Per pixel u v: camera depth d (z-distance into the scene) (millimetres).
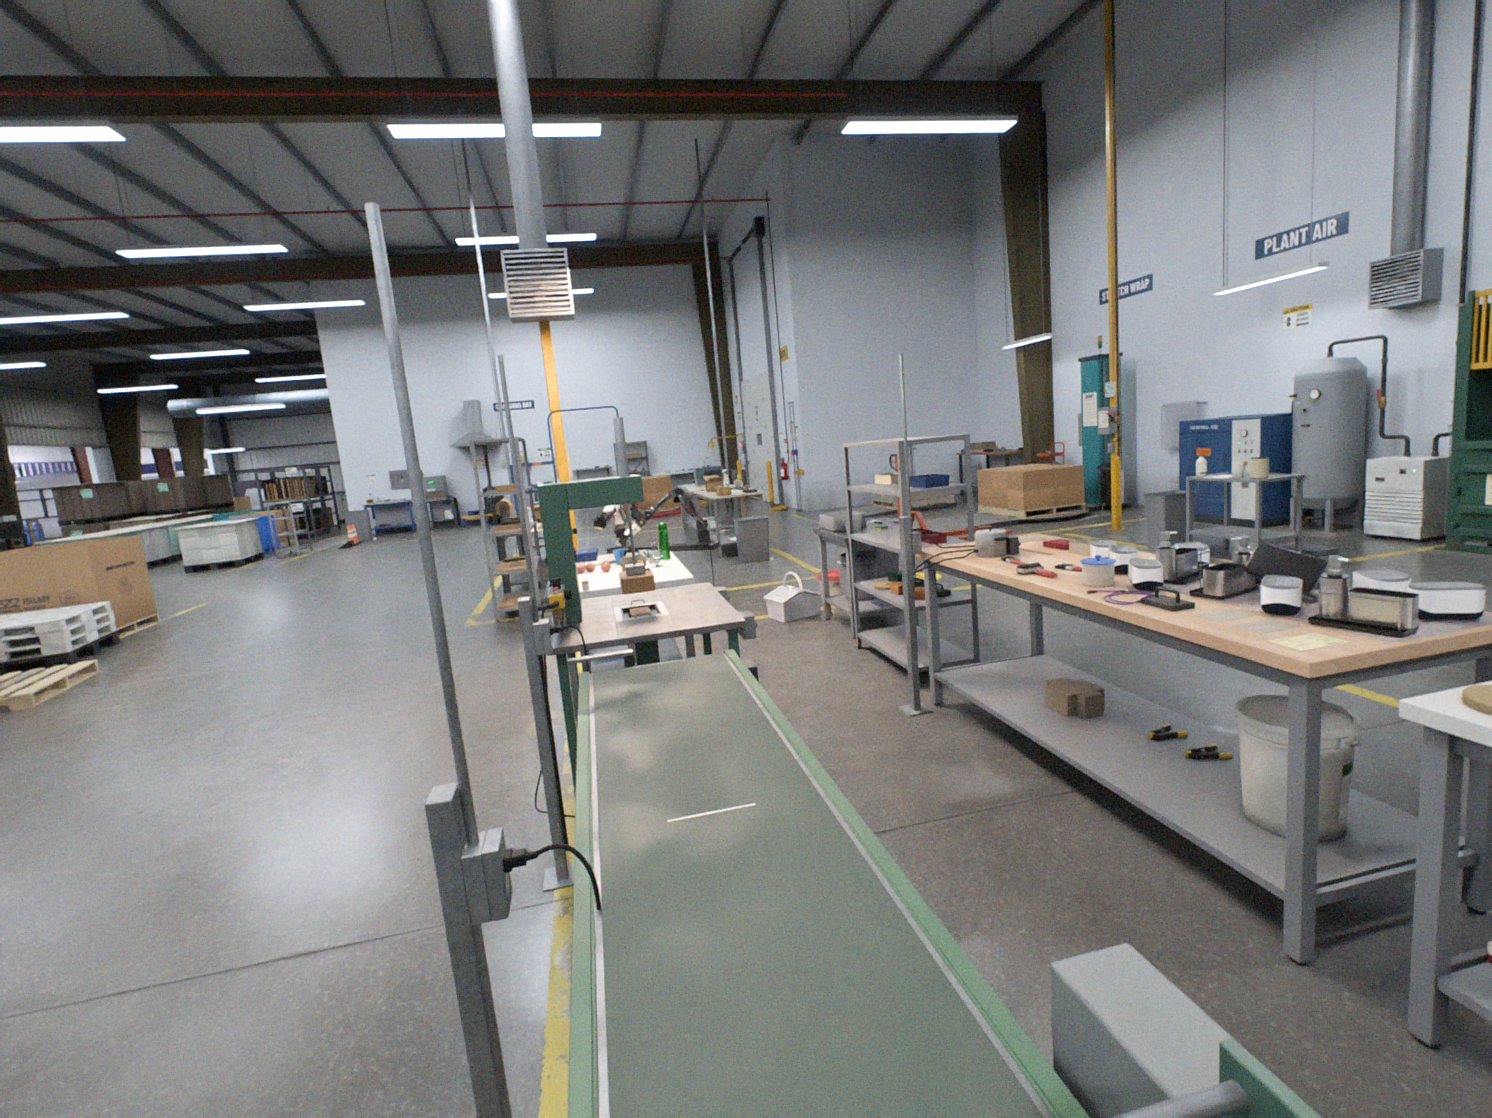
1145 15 9798
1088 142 11112
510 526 7292
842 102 11346
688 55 10452
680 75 10996
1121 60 10293
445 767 3788
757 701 1993
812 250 13901
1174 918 2184
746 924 1076
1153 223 10089
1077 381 12010
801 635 5635
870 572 5711
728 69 10953
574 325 19414
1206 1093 544
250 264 17477
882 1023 874
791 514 14284
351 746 4208
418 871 2830
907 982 935
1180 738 2916
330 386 18364
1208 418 9181
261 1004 2186
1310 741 1856
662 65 10659
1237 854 2149
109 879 2989
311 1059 1961
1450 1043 1692
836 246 13989
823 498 14586
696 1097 799
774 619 6207
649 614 3111
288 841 3164
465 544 14453
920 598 4379
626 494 3092
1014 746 3412
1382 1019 1772
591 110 10599
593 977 1002
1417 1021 1694
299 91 9802
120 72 9548
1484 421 6147
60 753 4556
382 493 18942
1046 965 2046
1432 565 5934
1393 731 3210
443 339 18778
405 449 1005
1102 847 2568
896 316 14422
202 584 12129
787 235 13764
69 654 6933
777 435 16033
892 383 14583
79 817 3604
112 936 2597
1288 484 8211
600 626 3011
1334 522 8129
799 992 935
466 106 10249
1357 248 7550
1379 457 7586
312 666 6102
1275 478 6362
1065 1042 803
